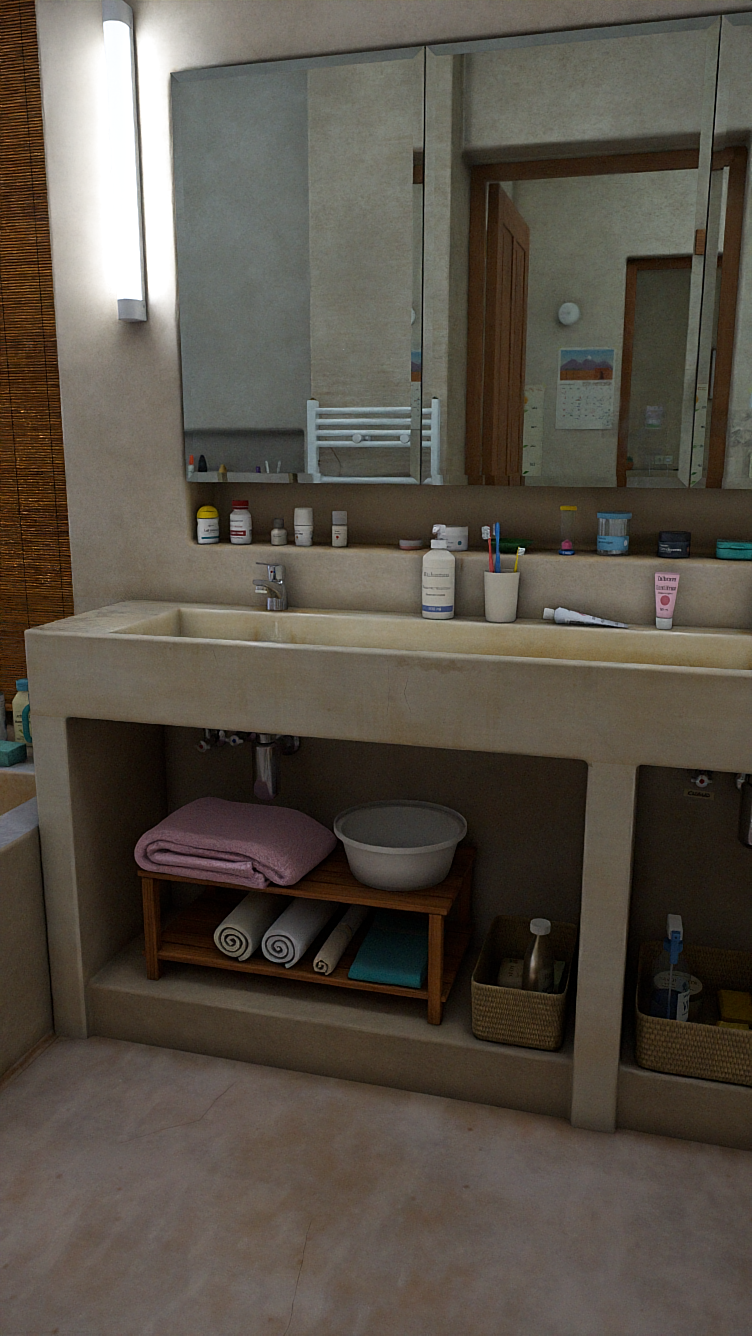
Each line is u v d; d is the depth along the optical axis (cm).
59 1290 150.0
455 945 214.8
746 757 163.4
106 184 213.6
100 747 210.8
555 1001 185.2
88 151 213.2
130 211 208.8
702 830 208.1
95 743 208.8
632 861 192.7
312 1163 176.5
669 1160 177.3
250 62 200.7
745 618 197.1
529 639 201.0
